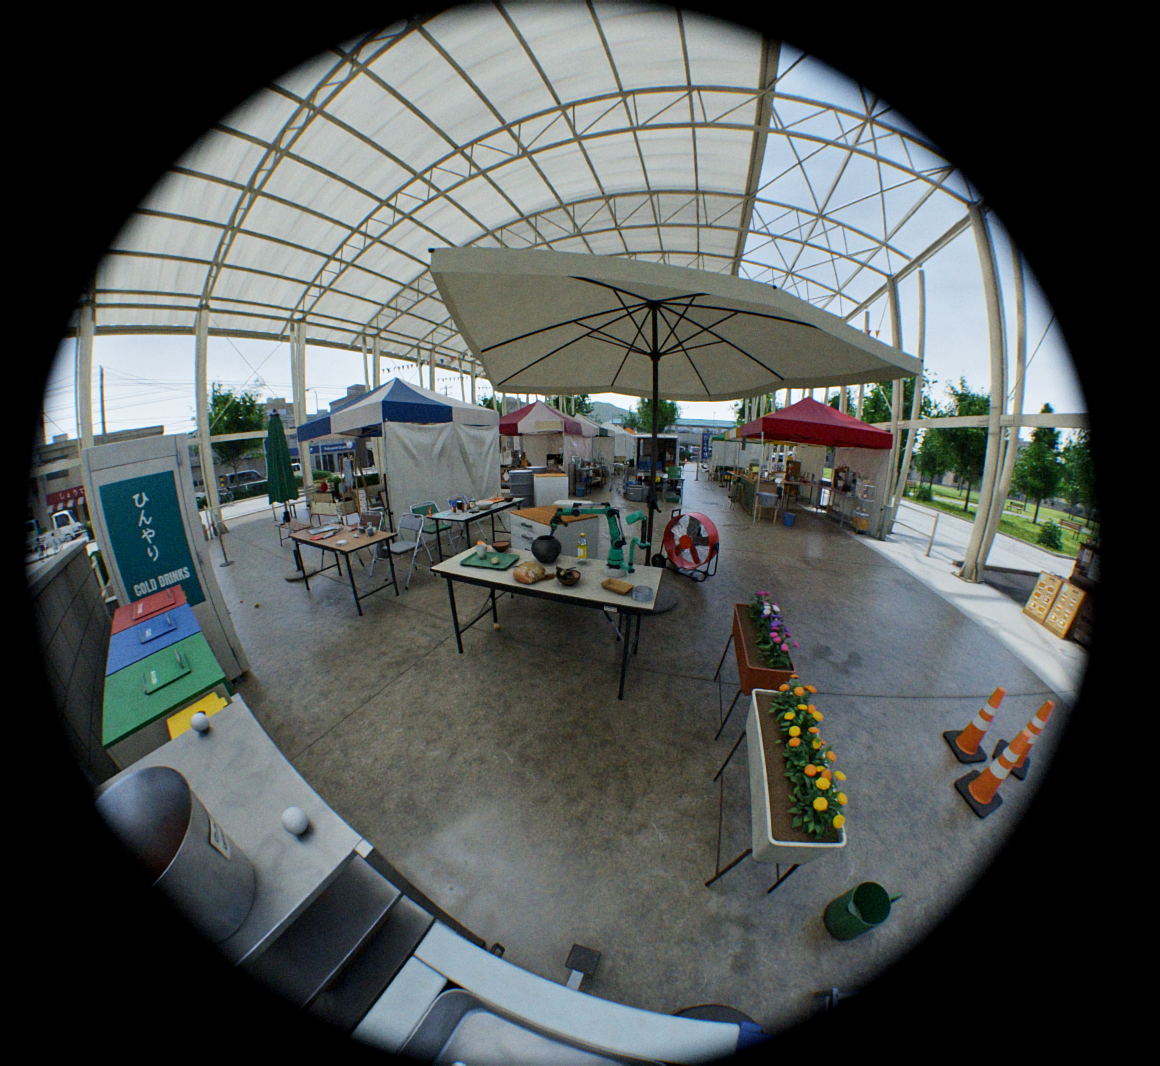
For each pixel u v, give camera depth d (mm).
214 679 575
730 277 999
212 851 137
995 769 488
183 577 1219
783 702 941
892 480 5077
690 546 3447
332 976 156
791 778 654
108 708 304
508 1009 149
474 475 5871
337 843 278
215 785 279
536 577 1850
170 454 1074
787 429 5302
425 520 4873
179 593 1008
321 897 281
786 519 5942
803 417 5360
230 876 140
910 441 4732
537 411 9988
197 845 122
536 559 2238
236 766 332
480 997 162
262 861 206
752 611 1606
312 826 289
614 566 1935
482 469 6147
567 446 9356
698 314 2213
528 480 7736
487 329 1833
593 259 946
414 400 4653
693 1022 115
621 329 2709
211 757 324
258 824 255
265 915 140
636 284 1543
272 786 327
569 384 3771
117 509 792
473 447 5810
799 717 808
